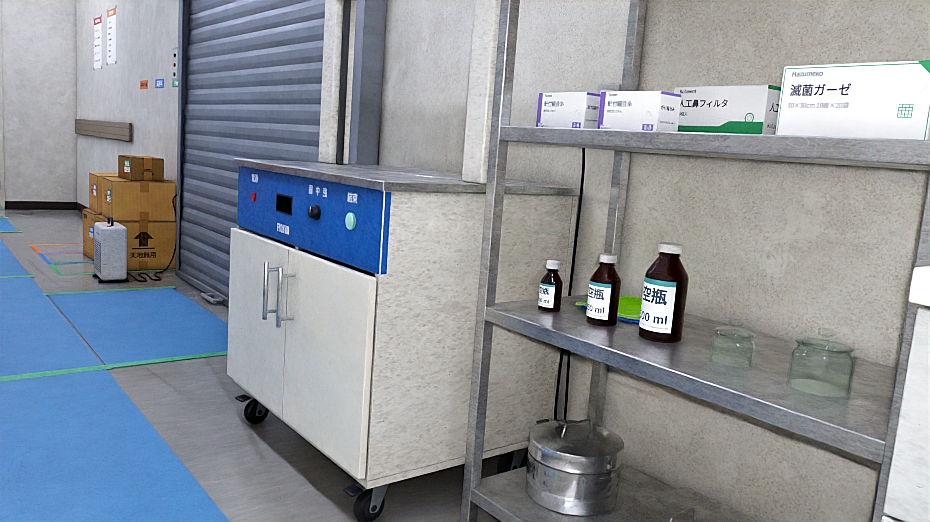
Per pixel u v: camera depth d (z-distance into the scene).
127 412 2.236
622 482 1.694
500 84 1.486
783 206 1.464
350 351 1.606
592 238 1.869
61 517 1.621
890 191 1.306
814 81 1.056
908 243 1.286
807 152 0.993
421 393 1.658
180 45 4.149
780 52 1.459
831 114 1.038
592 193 1.864
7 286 3.750
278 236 1.938
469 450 1.607
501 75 1.482
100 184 4.578
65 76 6.910
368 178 1.556
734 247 1.553
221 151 3.777
